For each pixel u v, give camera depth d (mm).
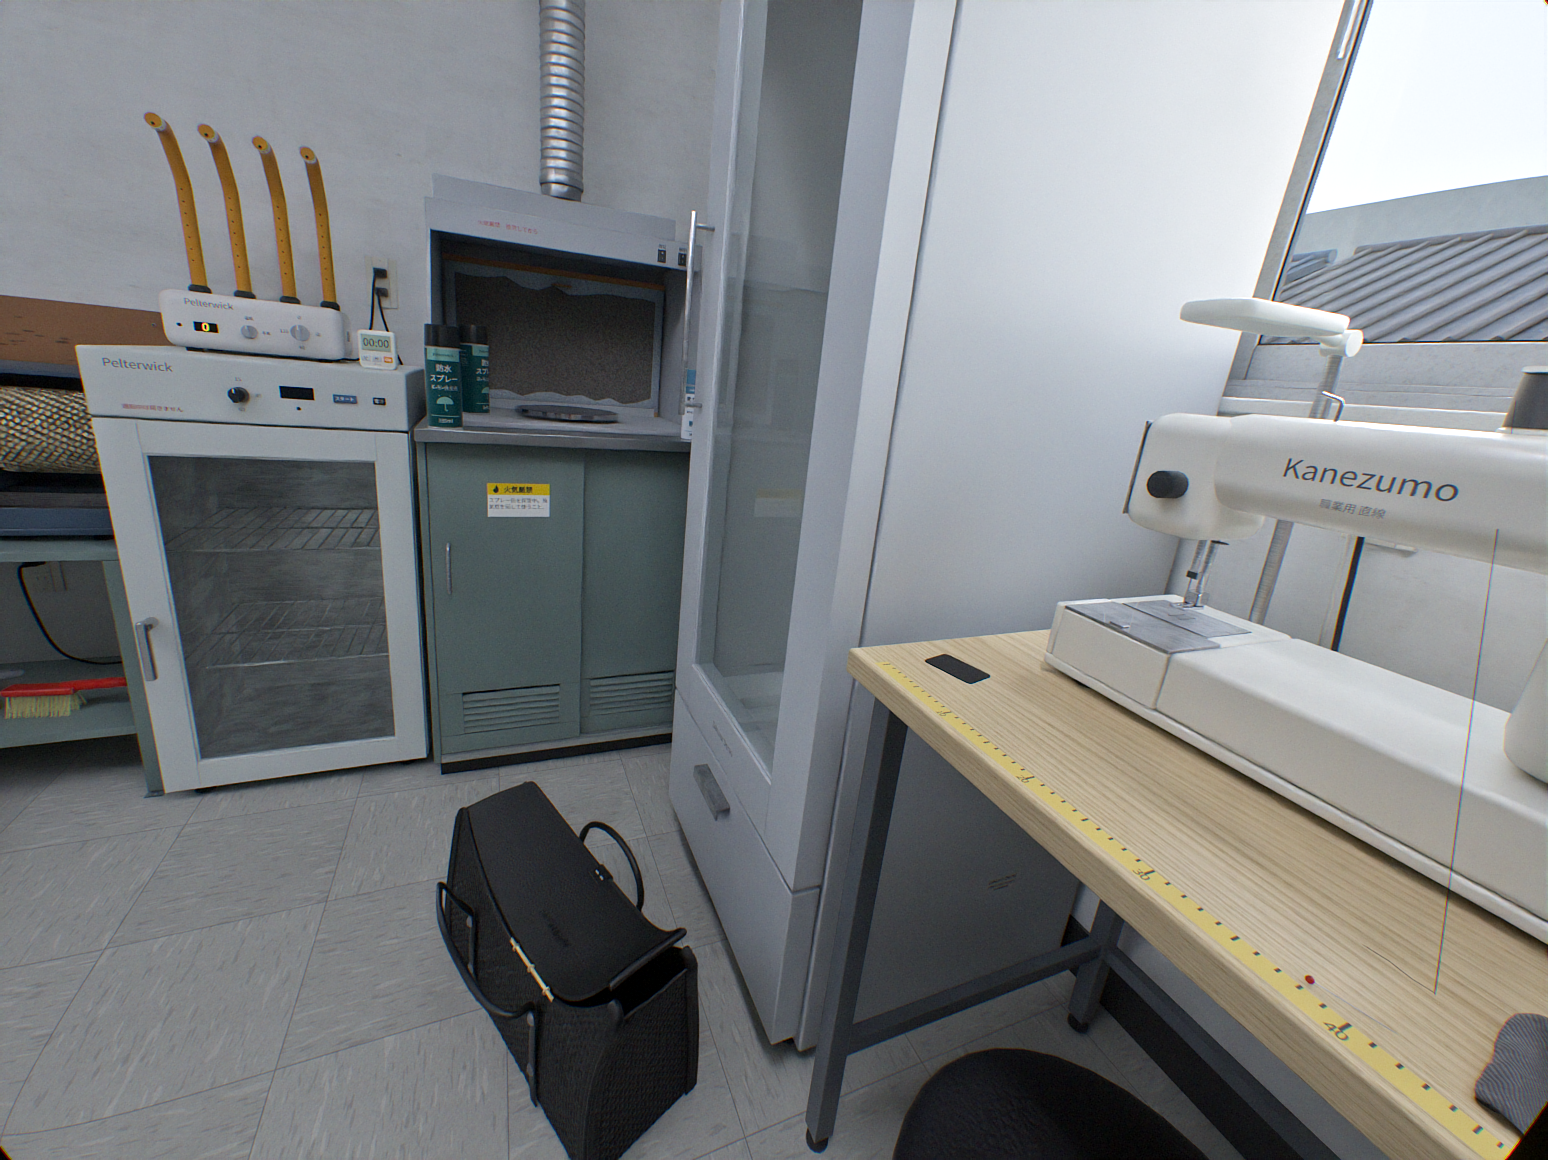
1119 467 879
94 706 1437
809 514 808
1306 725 473
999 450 787
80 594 1612
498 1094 920
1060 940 1198
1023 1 630
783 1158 879
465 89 1609
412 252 1665
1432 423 731
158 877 1222
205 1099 886
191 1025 975
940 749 564
